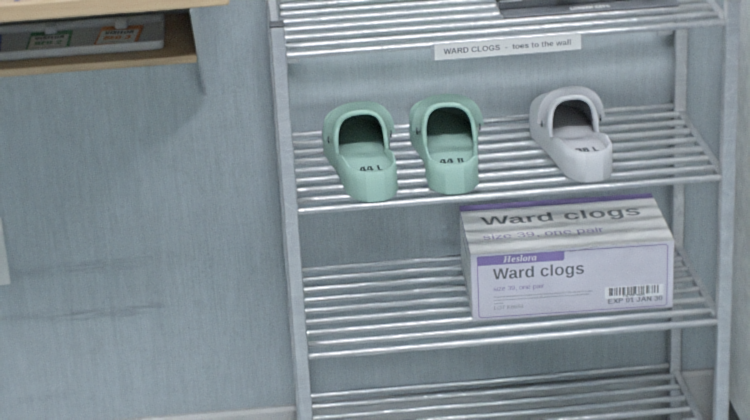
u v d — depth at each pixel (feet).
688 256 10.045
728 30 8.405
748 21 9.009
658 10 8.611
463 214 9.413
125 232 9.707
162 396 10.110
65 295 9.821
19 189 9.561
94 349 9.962
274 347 10.050
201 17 9.279
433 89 9.537
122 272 9.796
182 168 9.591
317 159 9.149
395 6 8.867
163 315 9.916
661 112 9.477
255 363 10.078
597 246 9.007
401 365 10.160
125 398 10.096
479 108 9.600
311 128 9.565
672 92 9.583
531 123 9.210
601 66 9.565
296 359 8.884
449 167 8.589
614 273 9.070
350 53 8.315
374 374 10.168
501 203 9.514
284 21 8.728
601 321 9.098
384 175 8.566
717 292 8.967
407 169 8.964
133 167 9.566
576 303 9.126
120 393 10.081
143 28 9.019
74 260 9.745
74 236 9.691
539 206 9.456
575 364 10.251
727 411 9.206
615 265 9.053
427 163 8.707
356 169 8.721
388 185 8.600
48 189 9.574
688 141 9.146
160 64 8.670
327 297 9.456
